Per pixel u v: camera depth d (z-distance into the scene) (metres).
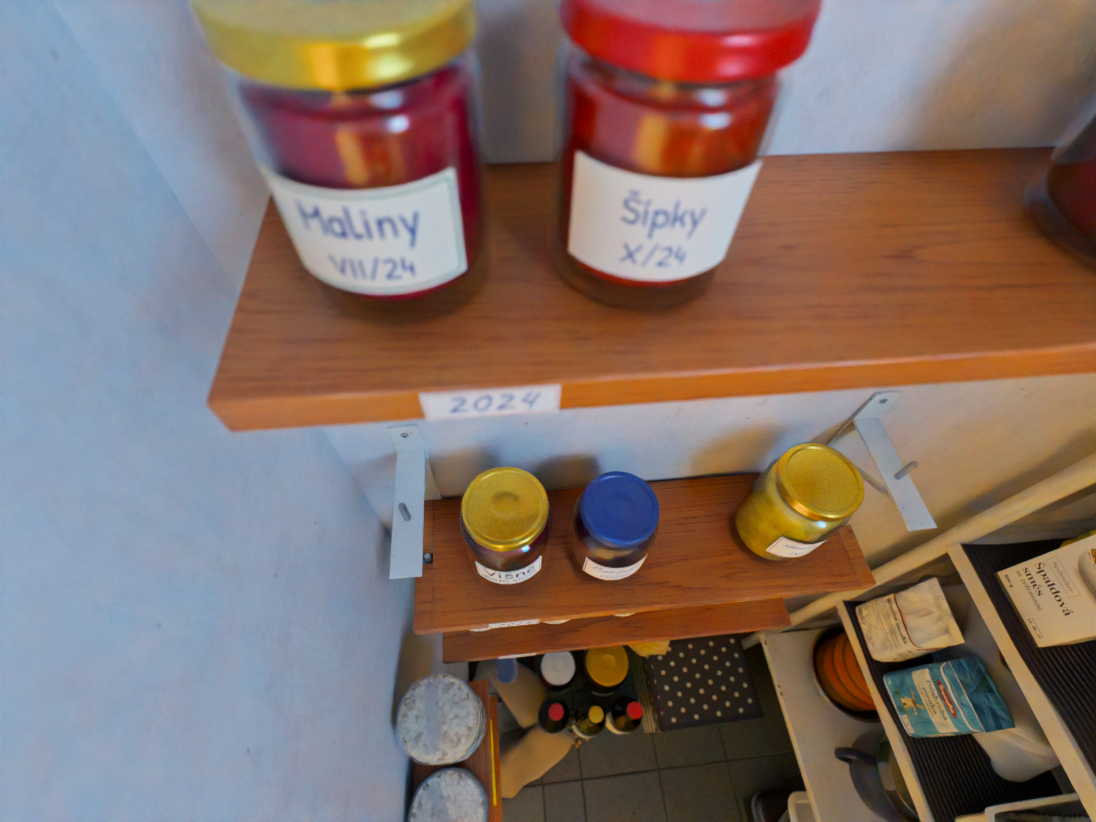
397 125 0.130
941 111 0.243
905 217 0.226
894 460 0.457
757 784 1.304
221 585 0.254
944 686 0.763
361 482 0.494
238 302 0.187
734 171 0.152
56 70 0.177
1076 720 0.587
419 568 0.392
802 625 1.246
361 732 0.456
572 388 0.175
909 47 0.218
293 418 0.173
